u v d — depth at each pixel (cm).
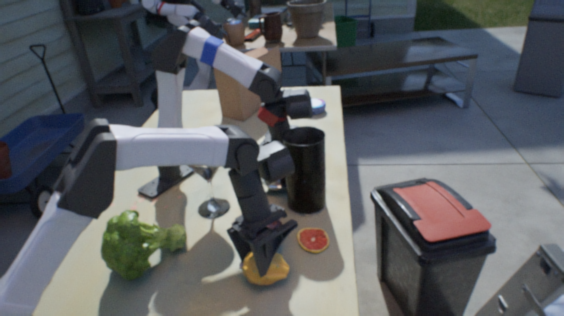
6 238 221.3
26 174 220.2
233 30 251.1
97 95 379.3
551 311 96.9
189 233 97.3
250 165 71.1
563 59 315.7
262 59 153.1
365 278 178.6
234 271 85.3
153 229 88.0
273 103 99.4
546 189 225.2
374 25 531.4
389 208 149.7
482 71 398.5
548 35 315.4
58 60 340.1
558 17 306.6
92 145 57.3
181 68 102.6
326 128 141.9
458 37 512.8
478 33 522.6
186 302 79.0
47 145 264.3
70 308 79.7
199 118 157.5
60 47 342.5
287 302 77.3
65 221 59.4
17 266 60.6
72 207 57.7
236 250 82.2
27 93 304.5
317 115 152.1
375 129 304.9
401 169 253.8
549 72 325.3
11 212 242.8
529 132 283.6
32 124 284.6
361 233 204.5
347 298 77.1
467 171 246.6
